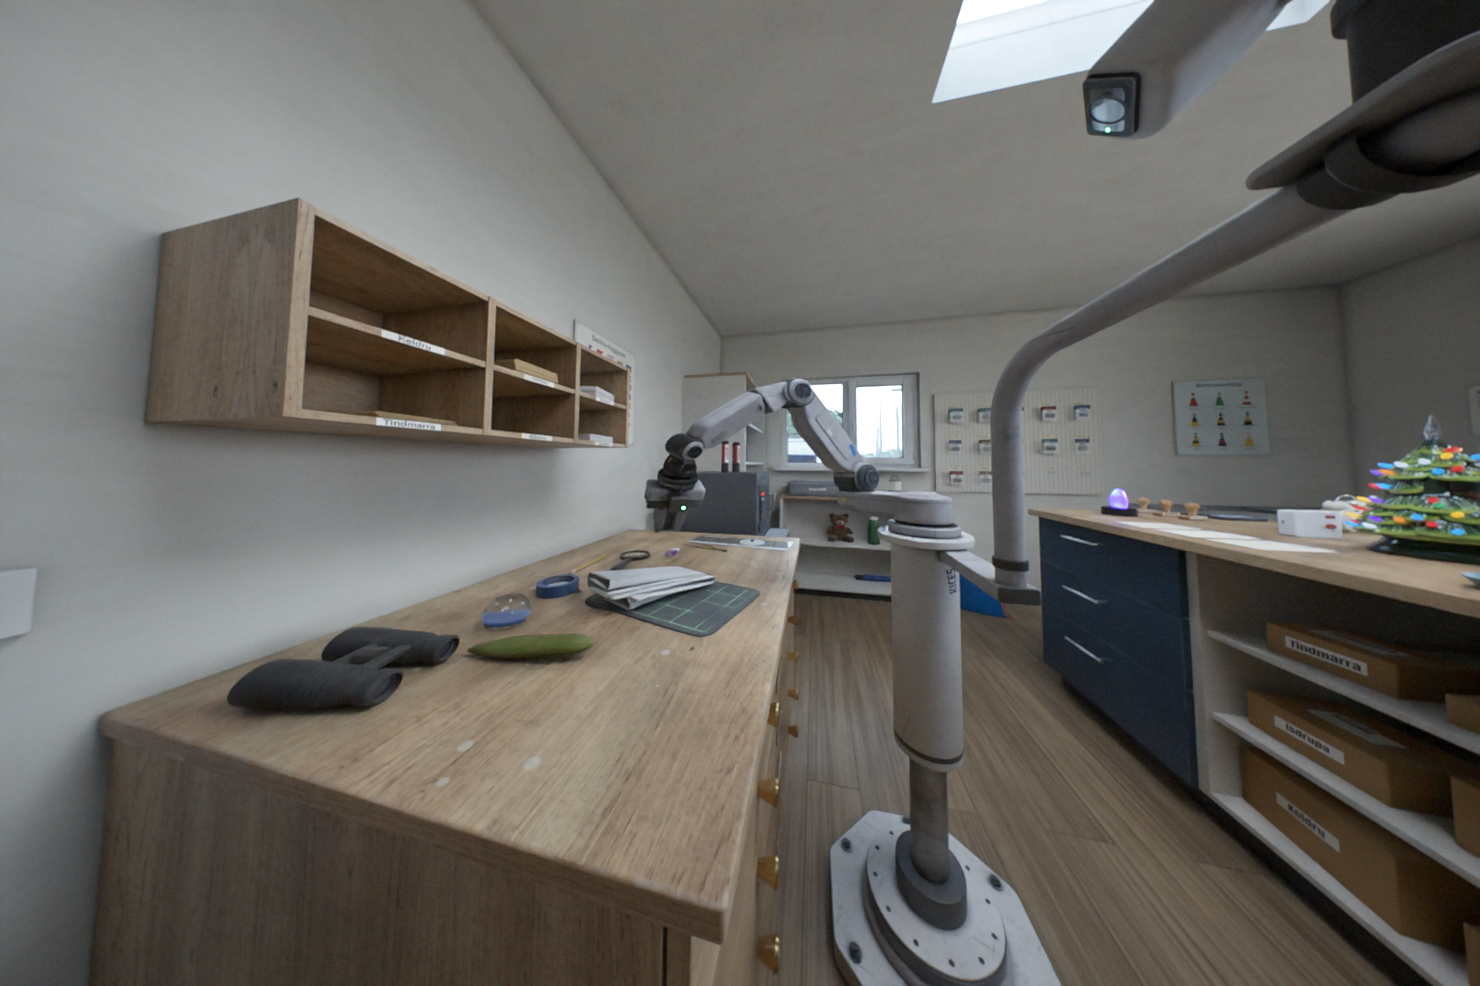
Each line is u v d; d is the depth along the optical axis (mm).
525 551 881
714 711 361
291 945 288
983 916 578
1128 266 1733
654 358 1595
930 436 2333
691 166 1161
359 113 563
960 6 754
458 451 717
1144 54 164
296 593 492
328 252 413
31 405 326
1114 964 578
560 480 1003
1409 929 554
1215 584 818
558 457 996
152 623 385
